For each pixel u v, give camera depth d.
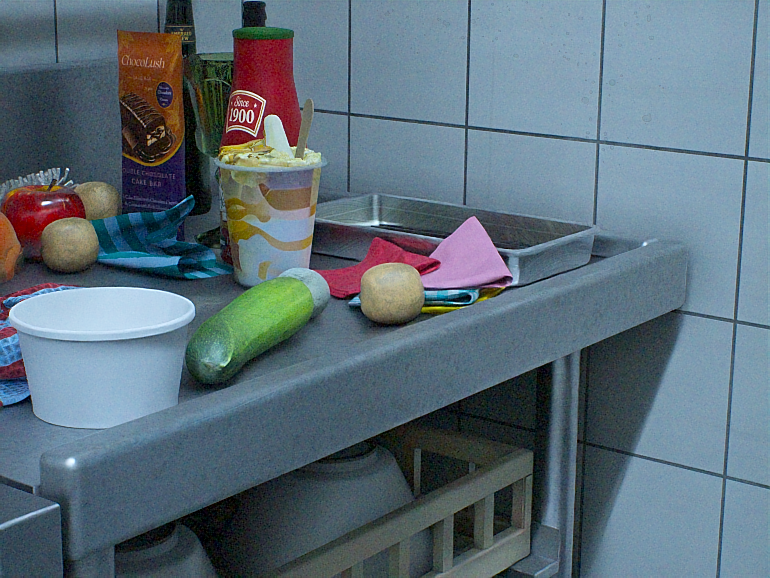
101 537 0.858
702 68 1.386
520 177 1.523
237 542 1.309
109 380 0.937
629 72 1.430
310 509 1.277
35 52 1.608
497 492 1.611
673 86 1.406
